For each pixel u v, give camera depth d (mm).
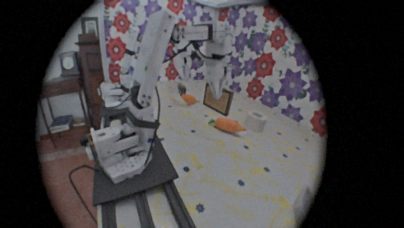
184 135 419
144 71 200
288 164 341
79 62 1431
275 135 469
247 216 221
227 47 283
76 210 932
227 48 284
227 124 435
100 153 210
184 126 466
